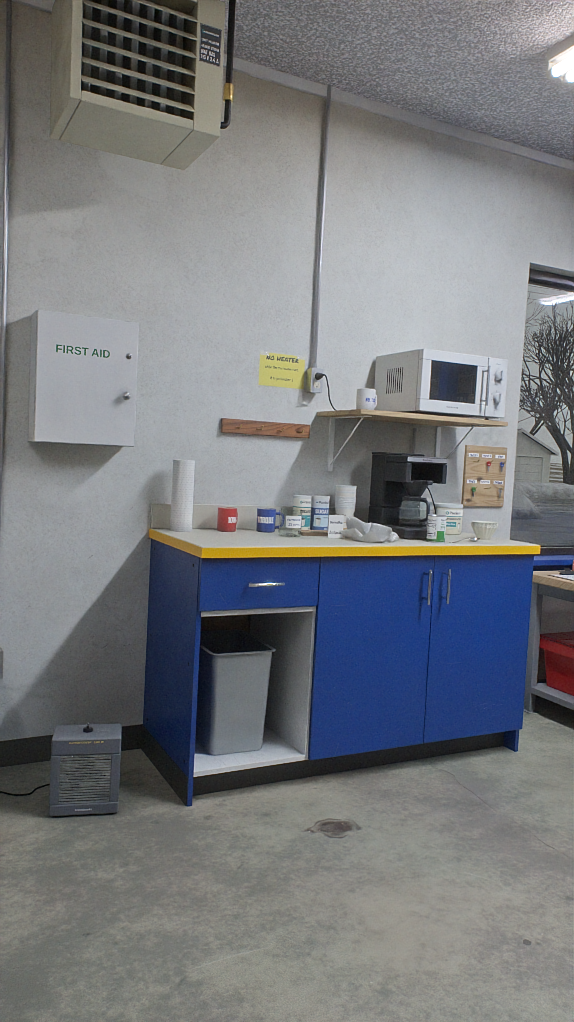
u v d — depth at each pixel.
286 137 3.223
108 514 3.004
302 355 3.332
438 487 3.726
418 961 1.896
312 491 3.410
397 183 3.486
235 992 1.754
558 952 1.965
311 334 3.347
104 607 3.026
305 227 3.295
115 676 3.068
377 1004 1.741
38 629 2.918
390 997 1.765
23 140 2.765
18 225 2.778
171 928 1.972
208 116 2.408
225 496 3.223
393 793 2.836
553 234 3.930
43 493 2.887
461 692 3.136
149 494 3.073
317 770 2.955
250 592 2.668
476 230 3.708
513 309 3.850
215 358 3.155
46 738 2.960
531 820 2.684
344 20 2.791
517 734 3.321
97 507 2.983
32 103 2.770
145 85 2.385
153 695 3.008
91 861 2.269
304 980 1.805
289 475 3.352
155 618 3.006
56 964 1.819
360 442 3.504
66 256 2.860
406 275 3.547
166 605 2.889
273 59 3.082
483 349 3.785
